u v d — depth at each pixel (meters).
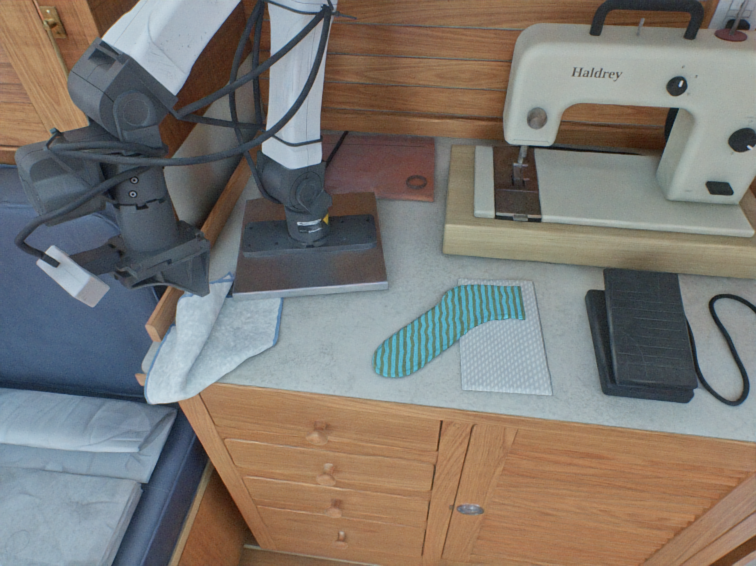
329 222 0.767
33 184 0.448
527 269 0.759
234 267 0.770
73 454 0.856
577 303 0.712
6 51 0.588
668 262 0.730
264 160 0.672
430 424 0.671
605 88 0.636
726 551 0.841
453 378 0.630
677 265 0.732
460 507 0.870
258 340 0.664
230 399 0.695
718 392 0.612
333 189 0.889
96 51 0.466
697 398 0.607
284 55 0.531
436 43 0.924
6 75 0.615
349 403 0.617
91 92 0.447
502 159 0.827
